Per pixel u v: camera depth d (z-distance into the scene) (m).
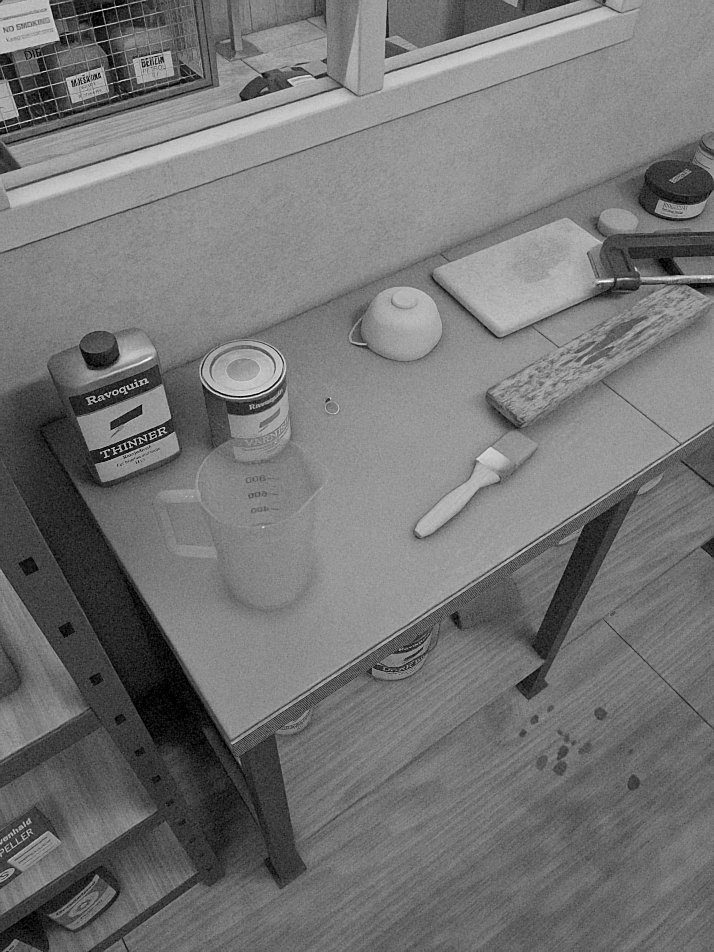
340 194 1.043
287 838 1.244
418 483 0.947
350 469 0.959
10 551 0.541
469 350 1.101
